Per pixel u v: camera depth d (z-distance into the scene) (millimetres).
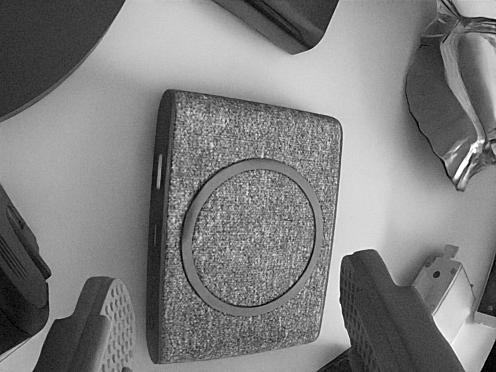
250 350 161
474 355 313
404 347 77
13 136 129
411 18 224
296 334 171
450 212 254
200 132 144
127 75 149
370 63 207
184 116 140
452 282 216
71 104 139
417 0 228
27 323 61
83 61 130
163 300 141
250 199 155
